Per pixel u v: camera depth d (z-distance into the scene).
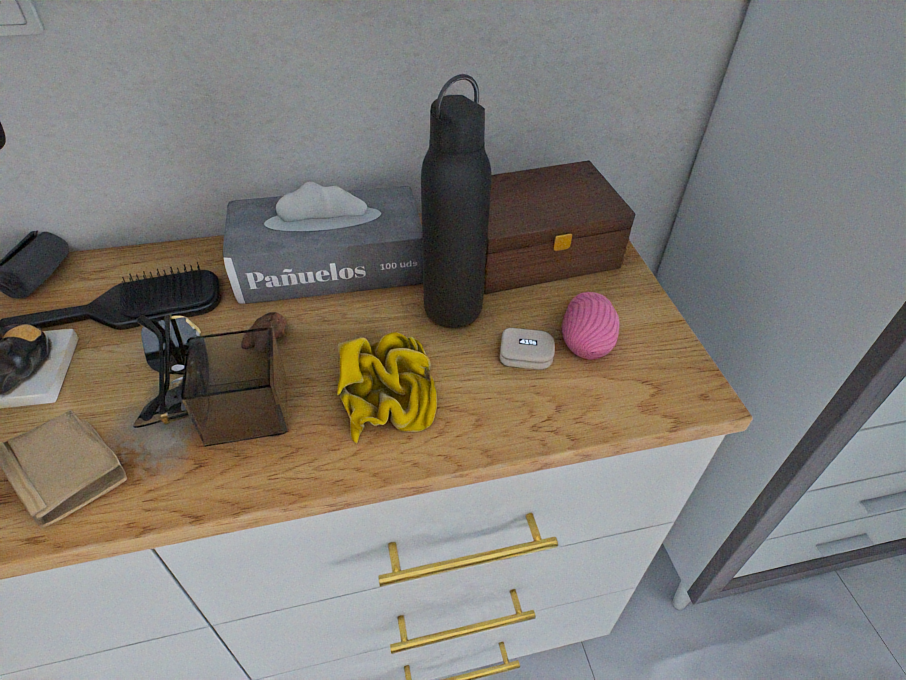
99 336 0.697
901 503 0.981
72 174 0.743
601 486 0.701
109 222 0.798
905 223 0.612
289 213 0.727
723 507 1.002
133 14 0.641
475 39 0.739
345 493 0.569
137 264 0.785
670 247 1.037
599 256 0.777
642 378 0.676
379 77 0.744
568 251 0.754
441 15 0.711
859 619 1.313
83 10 0.629
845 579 1.371
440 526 0.679
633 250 0.832
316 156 0.798
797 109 0.724
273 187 0.815
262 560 0.639
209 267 0.785
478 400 0.648
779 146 0.760
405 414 0.609
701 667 1.238
